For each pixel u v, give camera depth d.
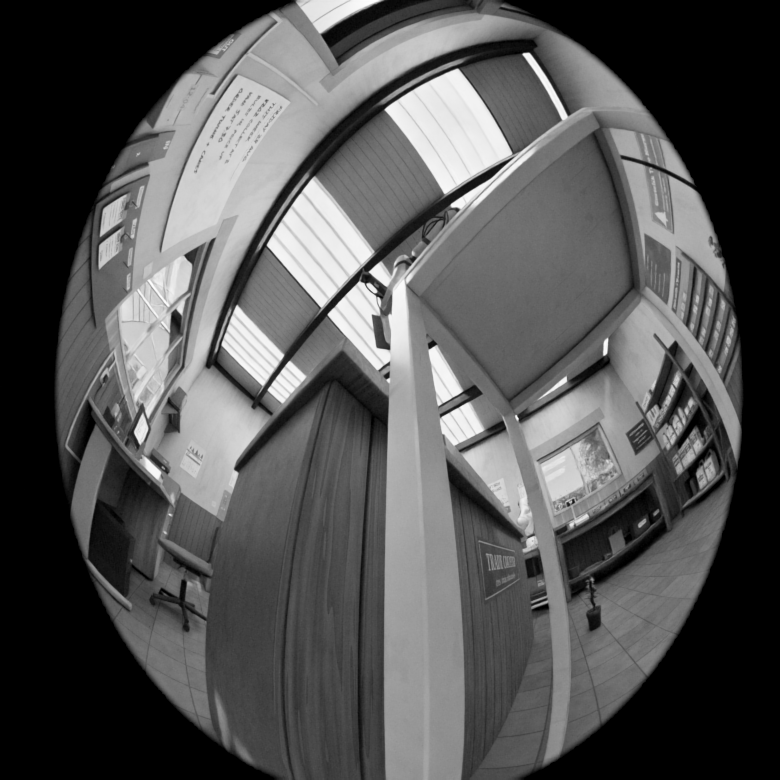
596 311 0.267
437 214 1.852
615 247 0.182
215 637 0.167
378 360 3.078
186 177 0.323
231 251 1.397
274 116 0.498
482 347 0.335
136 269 0.327
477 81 0.789
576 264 0.224
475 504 0.674
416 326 0.194
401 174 1.597
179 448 1.918
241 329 2.671
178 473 1.782
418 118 1.207
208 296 1.492
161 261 0.518
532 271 0.246
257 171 0.848
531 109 0.850
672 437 0.911
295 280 2.329
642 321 1.388
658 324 1.059
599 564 1.361
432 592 0.064
